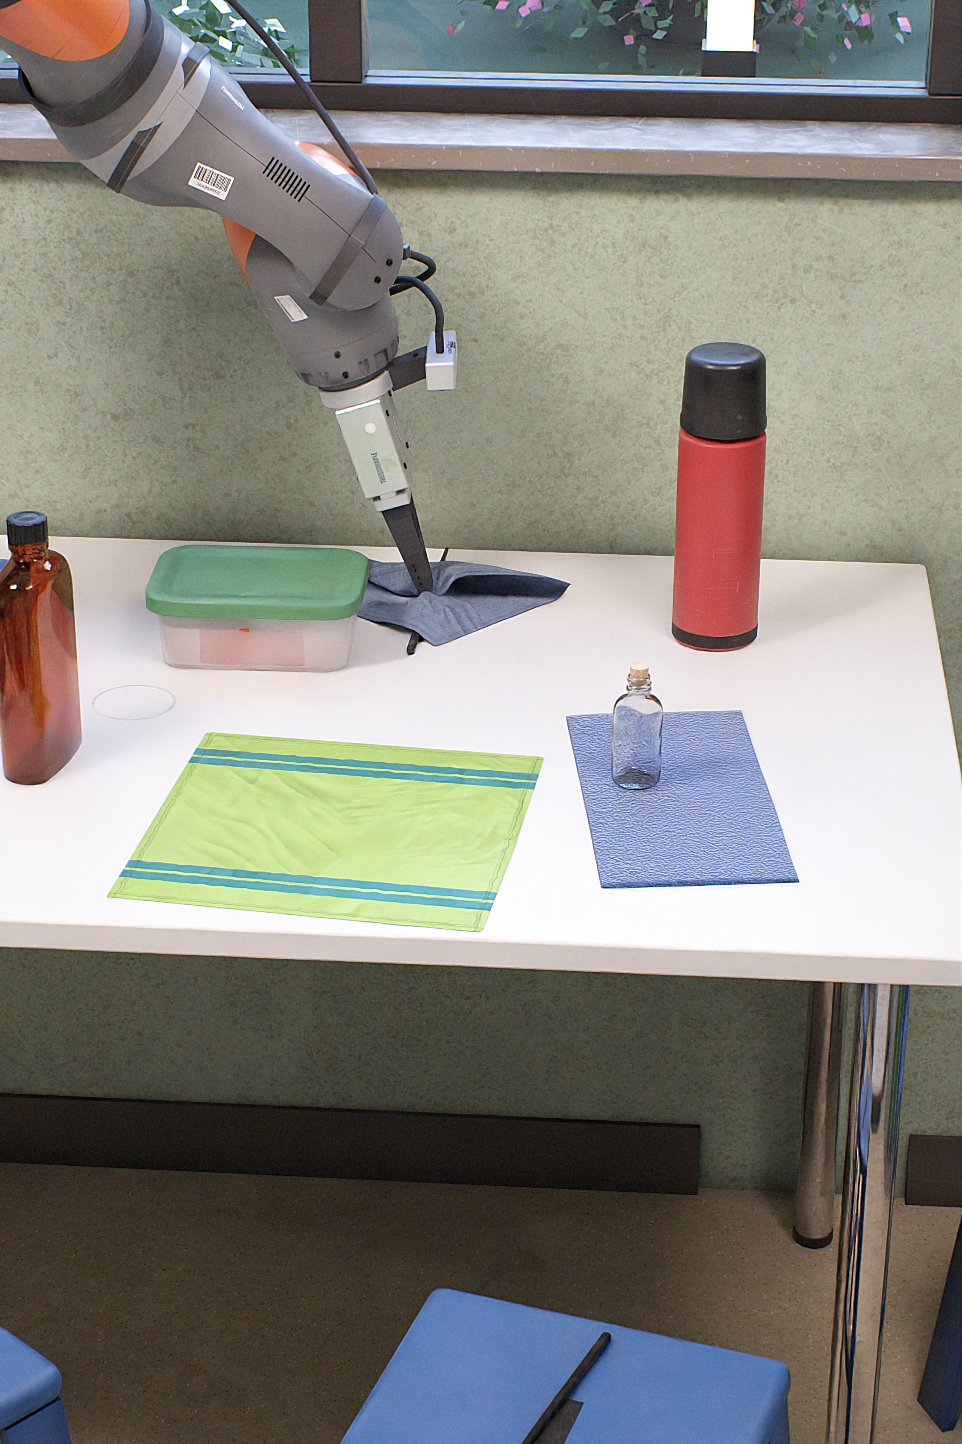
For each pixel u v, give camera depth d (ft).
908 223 8.411
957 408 8.644
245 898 6.863
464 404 8.759
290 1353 9.088
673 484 8.819
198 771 7.487
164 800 7.340
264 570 8.172
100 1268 9.492
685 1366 6.707
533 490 8.863
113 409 8.853
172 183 7.609
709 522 8.034
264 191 7.634
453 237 8.534
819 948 6.661
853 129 8.520
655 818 7.241
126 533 9.030
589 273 8.550
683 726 7.731
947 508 8.785
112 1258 9.543
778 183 8.389
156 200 7.676
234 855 7.063
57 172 8.541
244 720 7.778
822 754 7.601
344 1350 9.103
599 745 7.626
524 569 8.772
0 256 8.667
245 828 7.194
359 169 7.963
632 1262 9.535
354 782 7.432
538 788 7.411
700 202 8.432
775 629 8.359
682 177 8.404
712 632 8.175
